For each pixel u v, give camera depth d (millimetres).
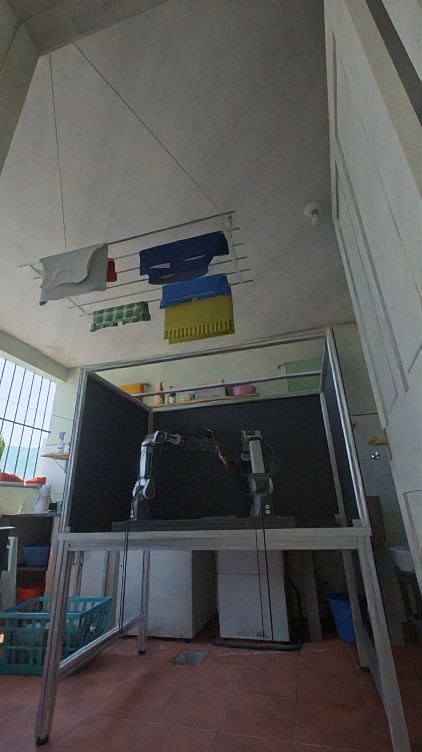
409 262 567
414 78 1431
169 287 2197
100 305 2920
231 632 2163
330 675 1679
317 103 1508
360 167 790
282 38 1294
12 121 805
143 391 3691
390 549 2134
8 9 843
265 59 1353
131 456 2277
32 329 3259
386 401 975
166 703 1486
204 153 1703
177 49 1315
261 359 3466
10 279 2559
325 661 1830
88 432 1844
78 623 2009
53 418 3934
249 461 1728
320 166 1789
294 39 1298
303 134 1632
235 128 1596
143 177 1814
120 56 1329
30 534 3148
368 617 2349
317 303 3004
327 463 2168
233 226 2151
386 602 2077
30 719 1406
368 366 1178
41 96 1447
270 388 3320
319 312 3146
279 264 2503
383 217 663
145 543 1424
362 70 615
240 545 1313
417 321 562
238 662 1856
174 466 2442
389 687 1047
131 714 1415
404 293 609
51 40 915
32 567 2745
